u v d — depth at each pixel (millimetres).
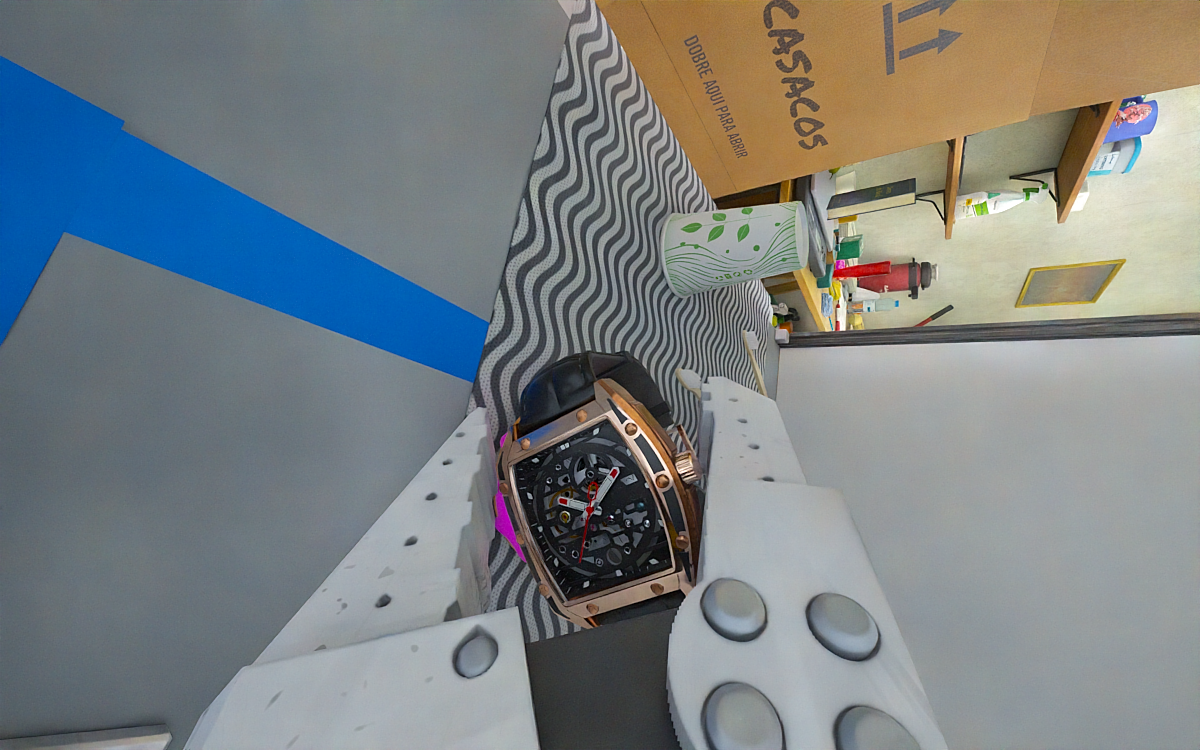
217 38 139
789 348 717
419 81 196
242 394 145
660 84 891
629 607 89
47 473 112
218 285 140
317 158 163
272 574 151
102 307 120
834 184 1416
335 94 168
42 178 111
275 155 152
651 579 81
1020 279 2285
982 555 512
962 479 543
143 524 126
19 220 108
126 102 123
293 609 157
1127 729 418
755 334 562
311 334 161
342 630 51
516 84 244
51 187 112
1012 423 533
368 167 178
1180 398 463
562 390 96
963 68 757
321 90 164
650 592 83
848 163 998
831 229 1365
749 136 975
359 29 175
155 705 128
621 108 330
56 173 113
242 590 145
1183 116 1357
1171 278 2070
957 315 2750
